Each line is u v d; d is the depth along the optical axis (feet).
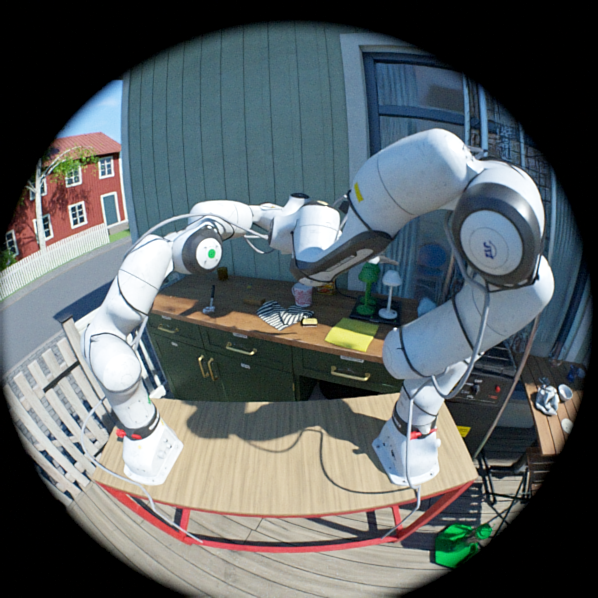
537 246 0.520
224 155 4.334
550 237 1.759
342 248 1.334
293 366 3.747
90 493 3.451
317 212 1.659
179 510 3.654
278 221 1.861
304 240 1.677
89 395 3.822
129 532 2.951
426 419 1.724
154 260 1.663
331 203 4.108
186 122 4.176
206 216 1.955
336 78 2.903
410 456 1.736
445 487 1.609
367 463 1.977
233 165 4.386
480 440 3.161
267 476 1.926
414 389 1.728
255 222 2.950
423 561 2.505
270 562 2.880
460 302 1.137
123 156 5.132
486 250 0.624
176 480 1.824
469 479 1.603
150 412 1.902
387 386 3.276
